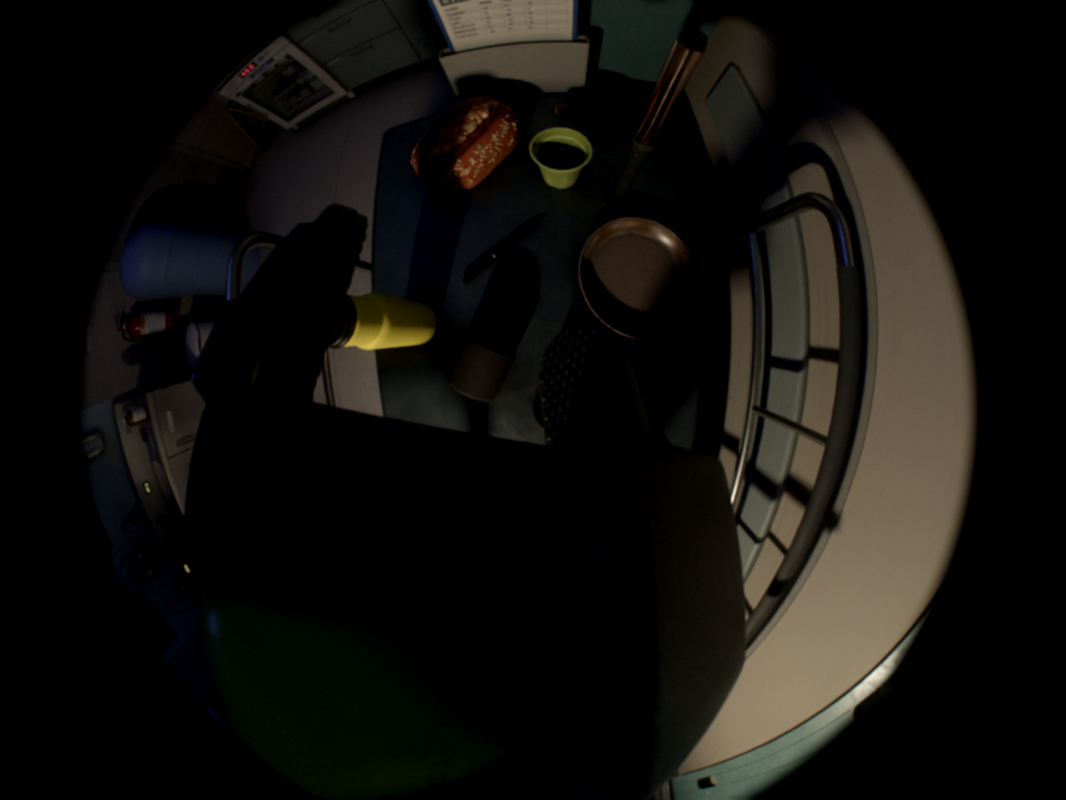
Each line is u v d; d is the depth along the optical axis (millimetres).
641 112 322
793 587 276
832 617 163
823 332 266
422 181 401
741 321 499
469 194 405
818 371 288
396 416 518
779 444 371
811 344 298
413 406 509
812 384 304
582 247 416
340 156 981
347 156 982
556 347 113
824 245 216
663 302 420
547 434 107
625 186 333
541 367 118
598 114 336
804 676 149
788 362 343
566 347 109
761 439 426
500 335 464
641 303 425
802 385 317
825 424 275
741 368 520
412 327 370
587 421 93
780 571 245
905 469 111
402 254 440
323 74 498
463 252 433
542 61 246
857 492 194
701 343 437
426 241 432
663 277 409
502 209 409
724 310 563
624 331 424
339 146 959
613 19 154
